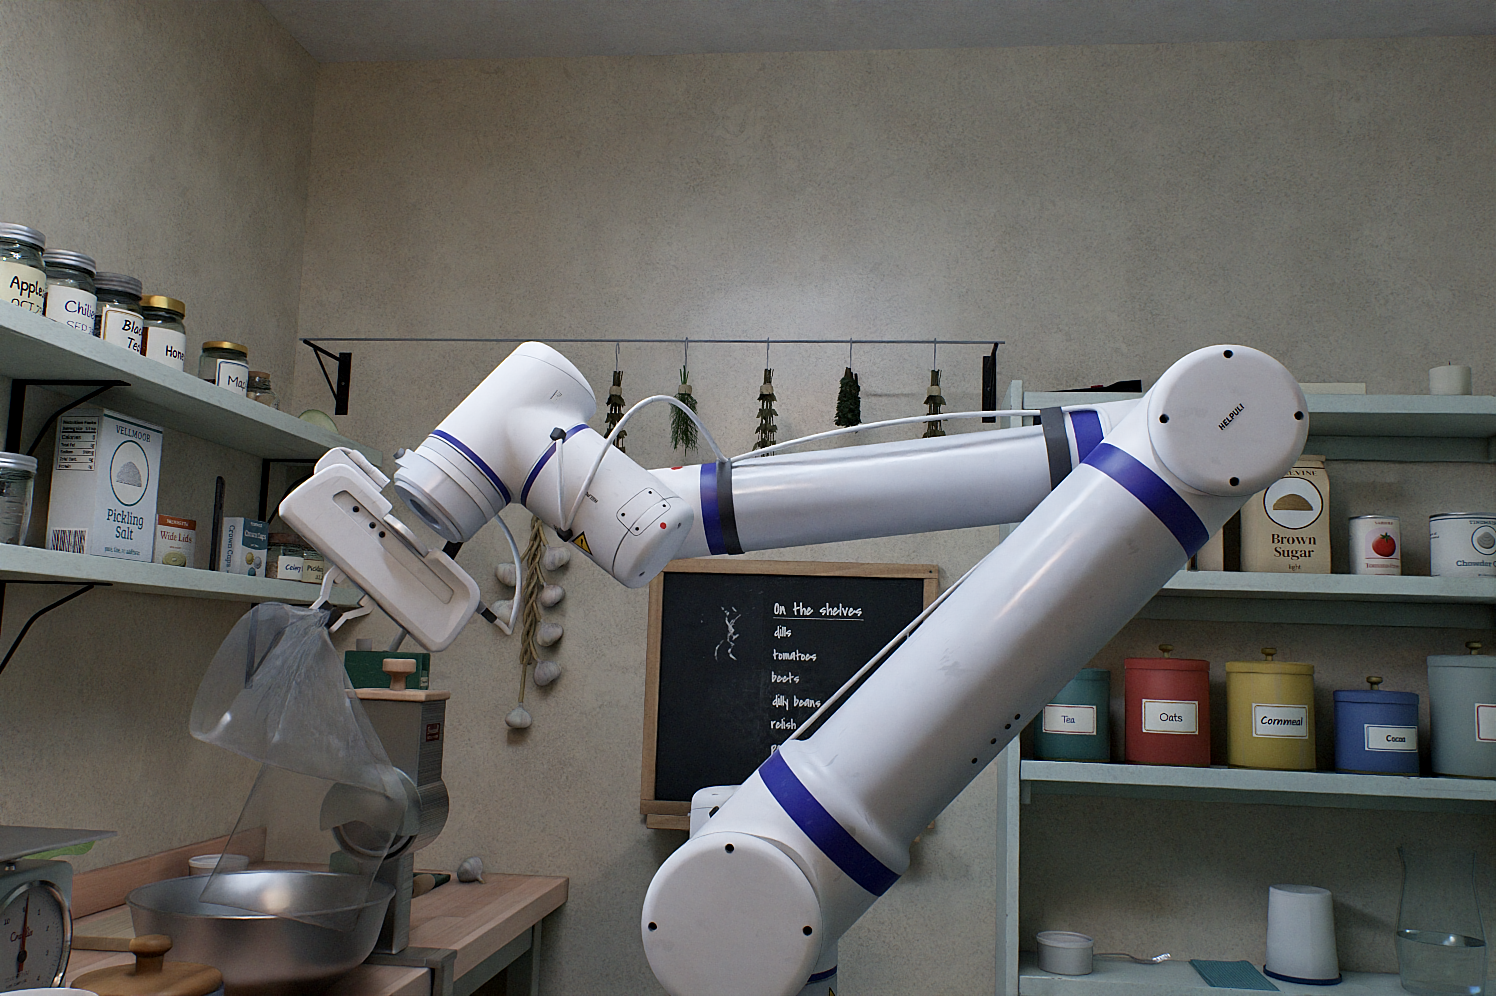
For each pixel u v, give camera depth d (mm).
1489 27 2281
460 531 1231
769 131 2442
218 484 1954
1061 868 2217
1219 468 1121
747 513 1346
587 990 2285
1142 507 1139
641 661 2346
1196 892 2188
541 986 2295
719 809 1209
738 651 2315
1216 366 1132
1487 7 2214
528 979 2235
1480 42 2308
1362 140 2311
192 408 1880
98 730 1905
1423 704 2183
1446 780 1951
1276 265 2301
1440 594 1984
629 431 2401
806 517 1342
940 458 1330
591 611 2368
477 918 1930
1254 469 1117
